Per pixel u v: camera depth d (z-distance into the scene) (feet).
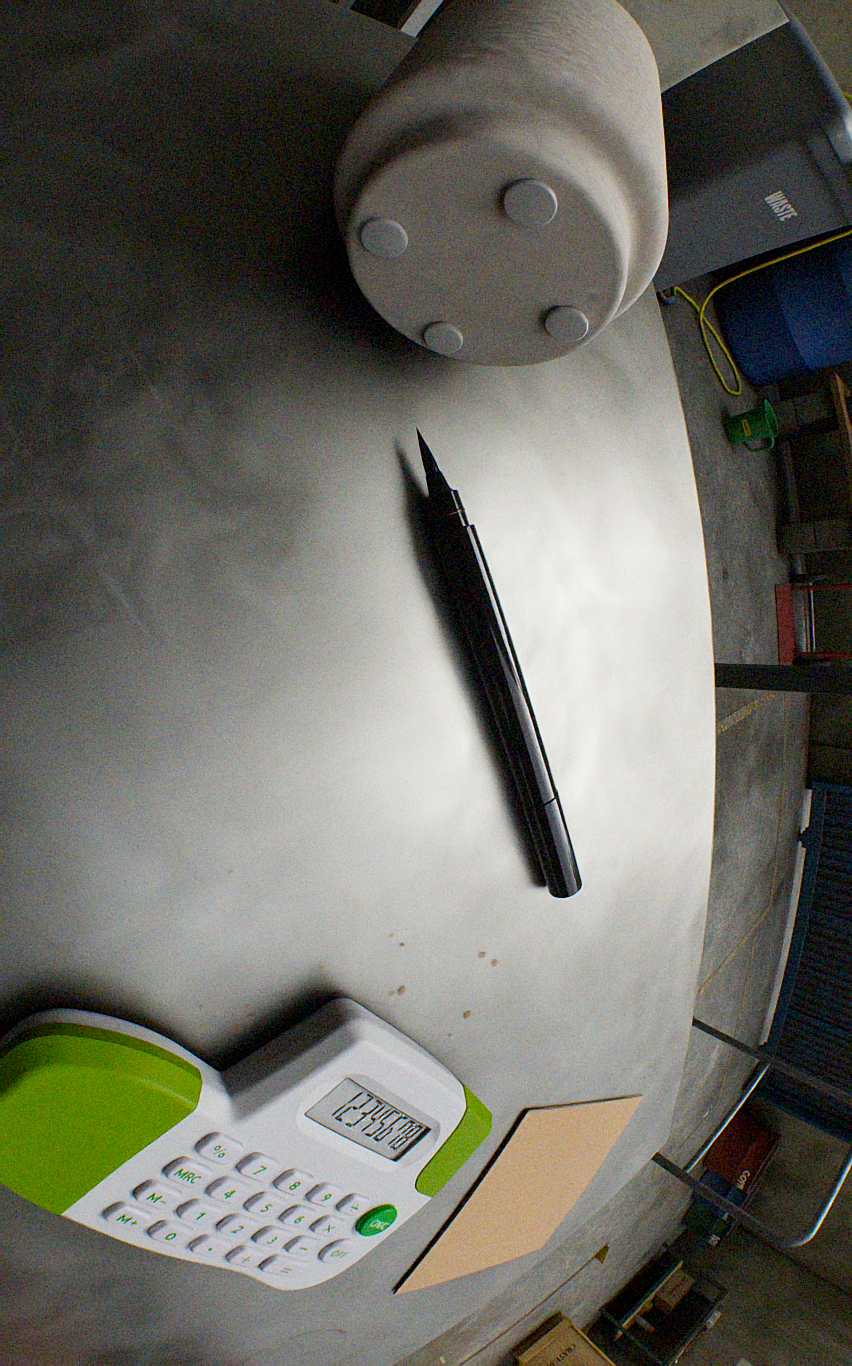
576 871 0.502
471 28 0.182
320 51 0.326
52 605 0.275
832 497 7.071
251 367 0.336
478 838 0.473
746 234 2.931
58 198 0.235
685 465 0.676
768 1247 8.079
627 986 0.654
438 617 0.438
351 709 0.396
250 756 0.353
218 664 0.338
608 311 0.291
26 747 0.268
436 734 0.441
